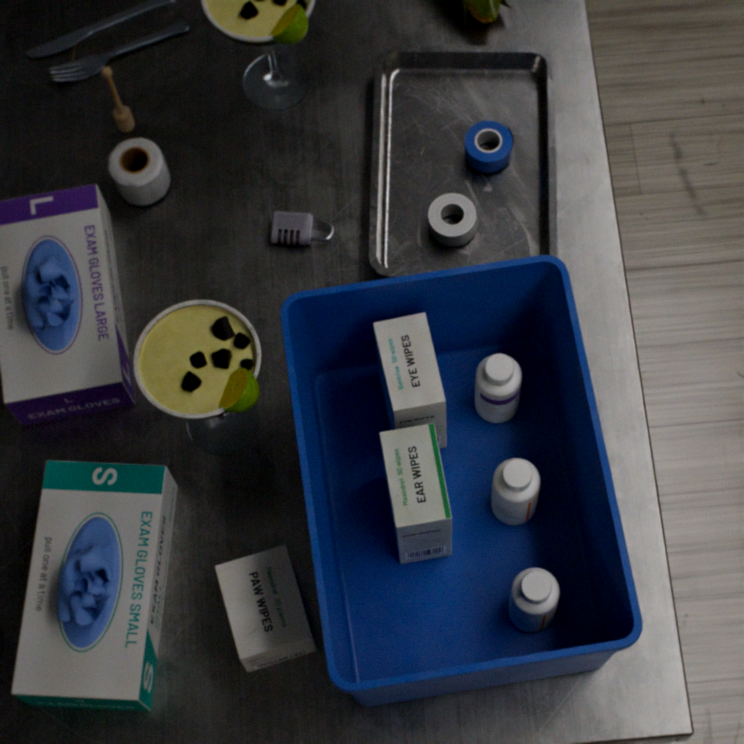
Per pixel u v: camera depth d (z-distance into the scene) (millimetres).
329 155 1655
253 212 1631
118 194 1642
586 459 1414
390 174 1645
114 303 1539
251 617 1411
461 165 1648
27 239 1550
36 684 1387
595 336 1574
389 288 1418
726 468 2471
